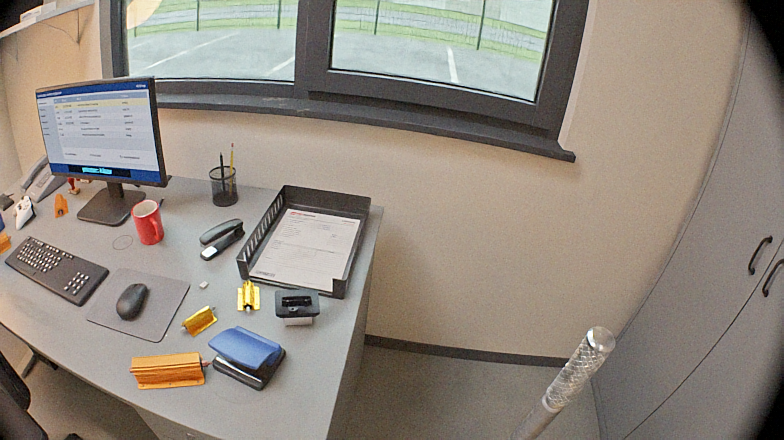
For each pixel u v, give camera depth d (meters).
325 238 1.039
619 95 0.936
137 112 0.842
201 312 0.757
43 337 0.623
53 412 1.056
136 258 0.893
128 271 0.845
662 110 0.923
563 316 1.441
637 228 1.167
